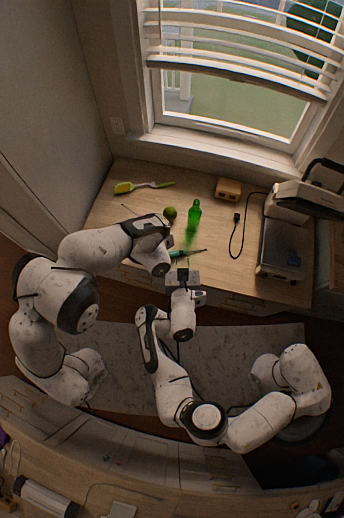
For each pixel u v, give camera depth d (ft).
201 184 3.988
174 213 3.537
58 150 2.640
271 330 3.006
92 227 3.692
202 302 2.769
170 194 3.910
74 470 2.202
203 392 2.712
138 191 3.943
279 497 1.926
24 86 1.670
